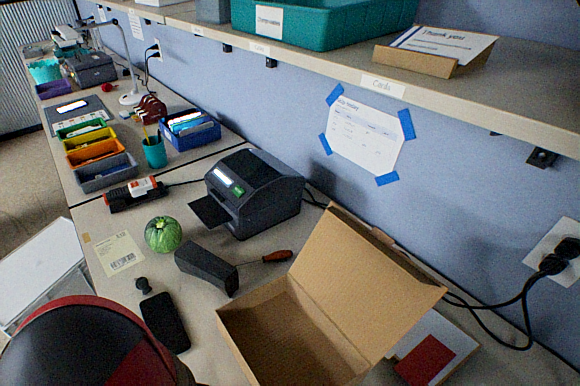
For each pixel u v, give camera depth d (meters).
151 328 0.645
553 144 0.249
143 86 1.804
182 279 0.742
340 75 0.405
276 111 0.998
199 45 1.266
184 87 1.581
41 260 1.506
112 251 0.833
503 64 0.350
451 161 0.583
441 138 0.583
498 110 0.273
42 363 0.159
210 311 0.671
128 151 1.236
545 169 0.465
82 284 1.540
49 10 3.136
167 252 0.788
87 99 1.728
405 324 0.454
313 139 0.898
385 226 0.790
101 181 1.039
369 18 0.444
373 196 0.786
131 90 1.624
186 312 0.675
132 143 1.284
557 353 0.548
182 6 0.913
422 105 0.329
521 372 0.522
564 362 0.543
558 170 0.452
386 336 0.477
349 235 0.532
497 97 0.290
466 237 0.616
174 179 1.058
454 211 0.616
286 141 1.016
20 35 3.142
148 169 1.121
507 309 0.599
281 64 0.888
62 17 3.221
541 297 0.538
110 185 1.065
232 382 0.559
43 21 3.164
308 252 0.604
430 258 0.709
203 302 0.690
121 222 0.919
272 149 1.107
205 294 0.705
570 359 0.532
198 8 0.855
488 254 0.591
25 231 2.344
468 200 0.584
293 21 0.461
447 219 0.636
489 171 0.534
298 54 0.455
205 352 0.605
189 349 0.613
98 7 2.457
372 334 0.495
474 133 0.531
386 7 0.445
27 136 3.637
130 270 0.779
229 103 1.244
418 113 0.602
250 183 0.836
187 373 0.325
